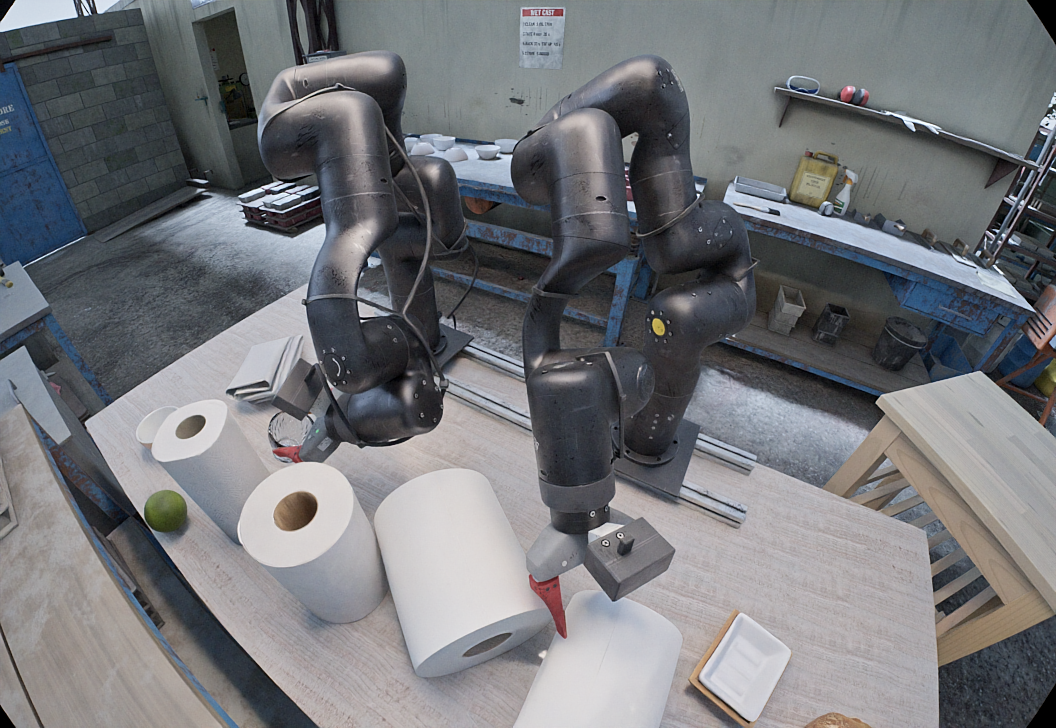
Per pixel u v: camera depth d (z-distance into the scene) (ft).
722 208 1.695
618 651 1.231
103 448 2.275
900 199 5.783
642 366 1.331
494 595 1.303
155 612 2.202
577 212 1.297
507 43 7.564
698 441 2.402
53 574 1.263
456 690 1.482
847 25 4.797
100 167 12.196
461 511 1.549
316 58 7.984
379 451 2.420
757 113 6.273
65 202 11.439
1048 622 3.273
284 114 1.229
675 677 1.517
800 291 6.915
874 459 2.827
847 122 5.608
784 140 6.299
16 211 9.992
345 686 1.458
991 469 2.089
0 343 3.351
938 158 5.112
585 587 1.837
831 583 1.785
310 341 3.230
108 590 1.269
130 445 2.318
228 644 2.232
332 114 1.244
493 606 1.271
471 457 2.411
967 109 4.493
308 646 1.566
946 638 2.107
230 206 13.856
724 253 1.734
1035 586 1.527
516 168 1.502
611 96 1.416
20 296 3.952
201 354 3.073
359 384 1.352
